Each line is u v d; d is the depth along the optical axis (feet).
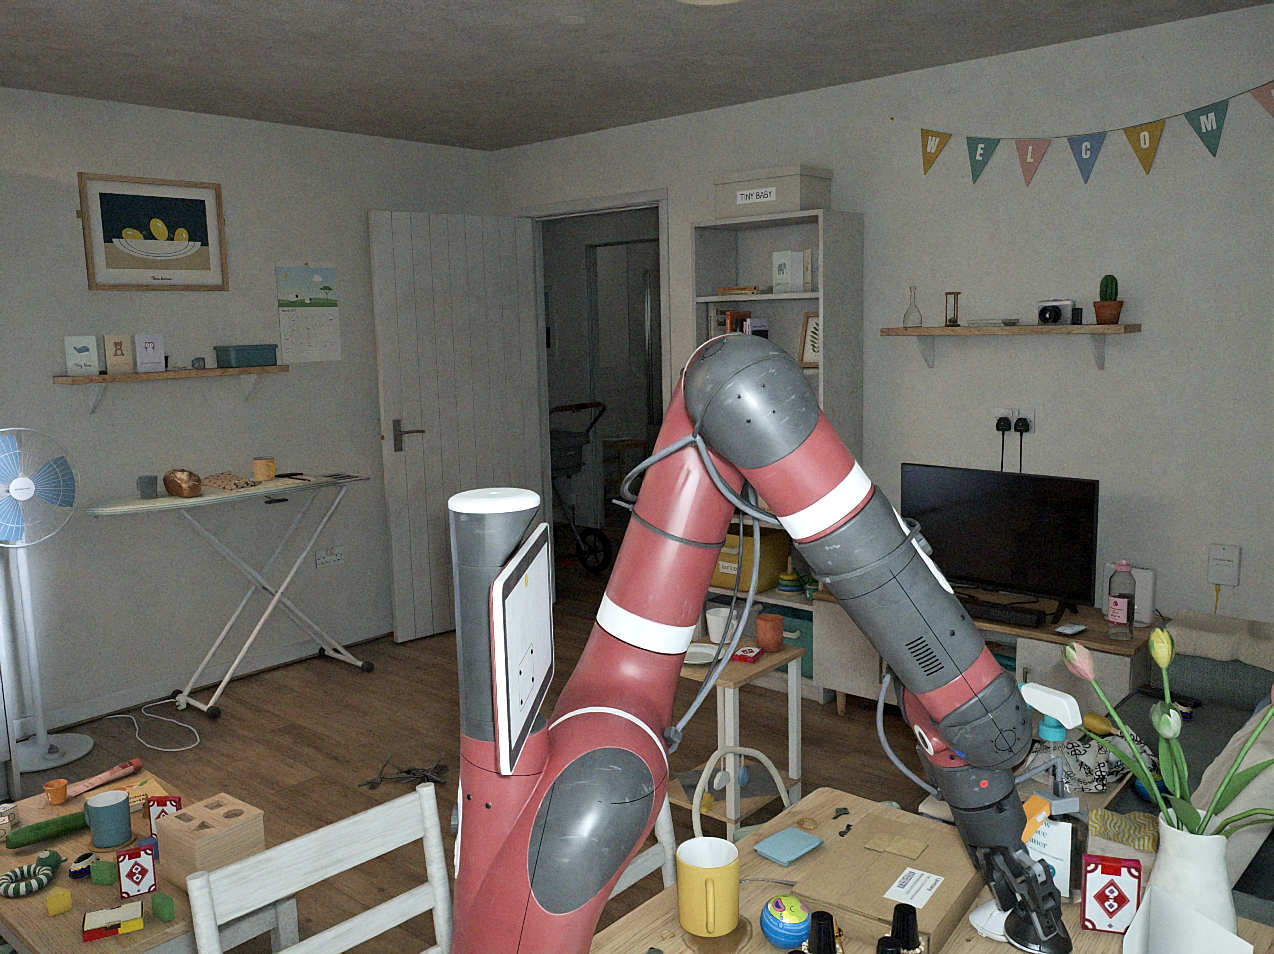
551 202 17.005
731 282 14.561
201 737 12.898
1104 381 11.662
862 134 13.228
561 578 20.397
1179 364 11.135
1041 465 12.245
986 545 12.120
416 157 16.719
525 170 17.310
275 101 13.463
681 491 3.557
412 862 9.768
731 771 9.416
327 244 15.642
